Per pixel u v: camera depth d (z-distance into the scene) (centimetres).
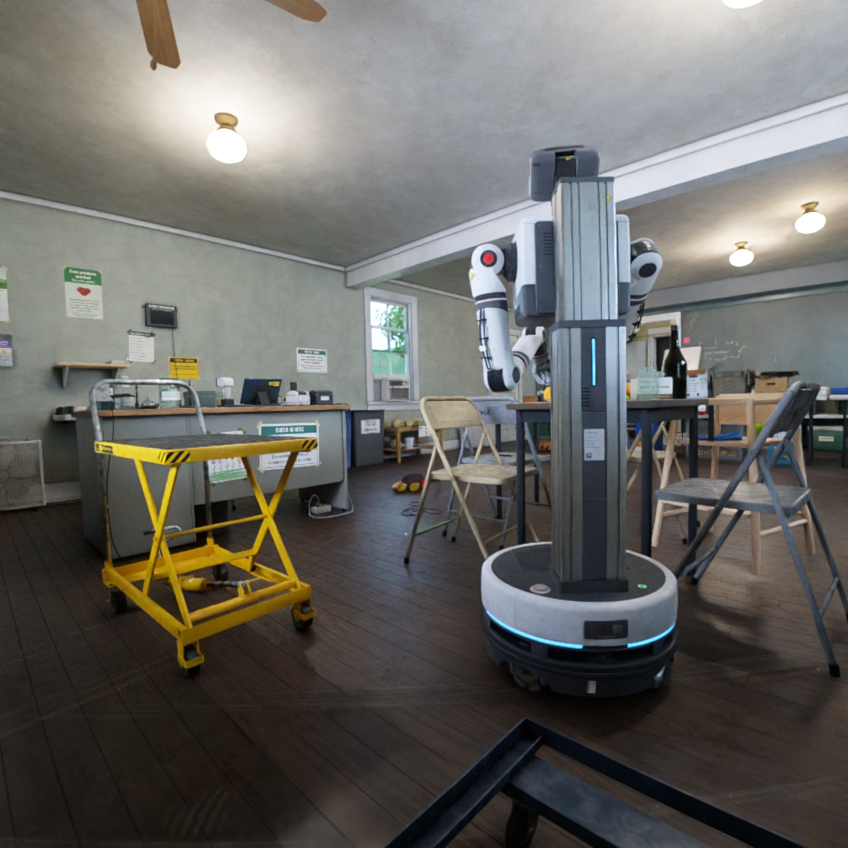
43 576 201.0
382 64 236.0
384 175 356.5
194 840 73.8
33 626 152.1
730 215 441.3
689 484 158.7
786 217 444.2
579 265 109.7
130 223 412.8
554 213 115.3
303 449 143.0
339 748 96.1
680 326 751.8
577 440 110.2
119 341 411.8
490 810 79.5
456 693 114.6
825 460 503.8
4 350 350.0
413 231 476.1
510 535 254.2
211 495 255.1
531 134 304.2
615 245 108.9
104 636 145.8
